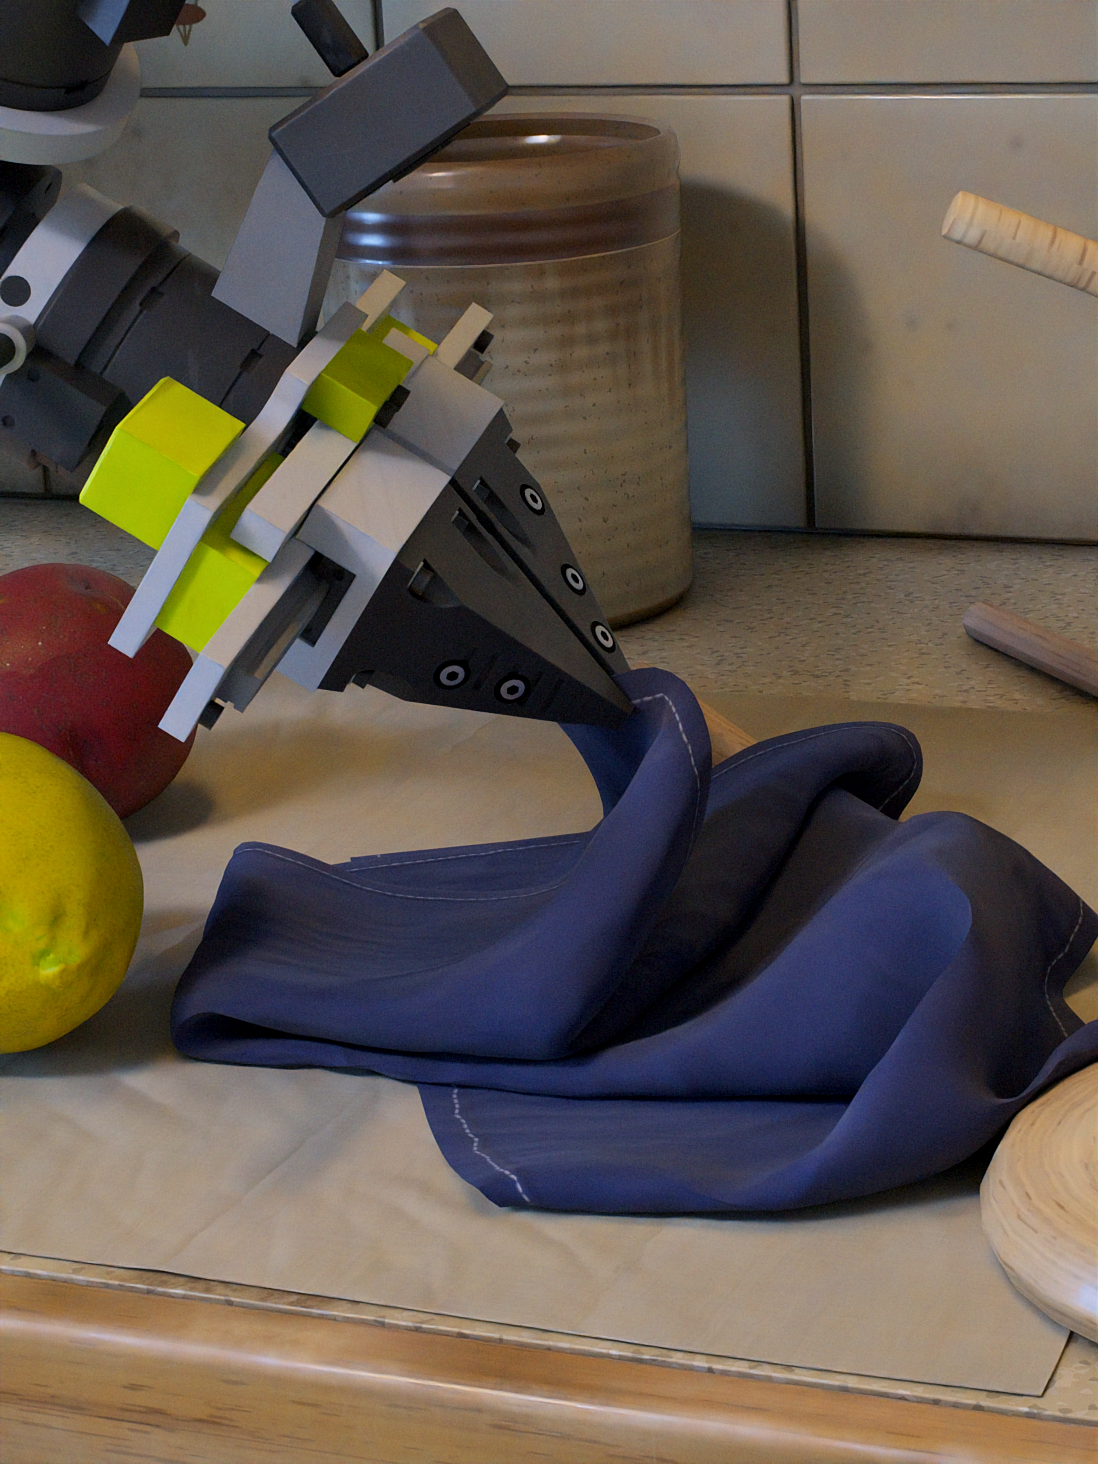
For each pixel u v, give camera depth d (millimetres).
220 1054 809
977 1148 721
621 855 783
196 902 918
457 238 1099
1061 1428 629
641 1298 686
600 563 1135
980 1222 710
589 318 1112
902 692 1065
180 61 1292
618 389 1124
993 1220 687
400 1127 772
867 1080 713
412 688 782
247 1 1275
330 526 757
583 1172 721
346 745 1042
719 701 1063
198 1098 793
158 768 959
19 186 779
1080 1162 689
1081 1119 709
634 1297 687
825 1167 707
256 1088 797
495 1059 789
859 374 1227
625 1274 697
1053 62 1170
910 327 1215
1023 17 1170
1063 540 1219
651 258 1125
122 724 945
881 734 912
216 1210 735
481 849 939
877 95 1196
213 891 925
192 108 1296
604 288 1113
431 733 1048
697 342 1246
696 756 793
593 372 1118
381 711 1073
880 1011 751
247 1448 682
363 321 802
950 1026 718
